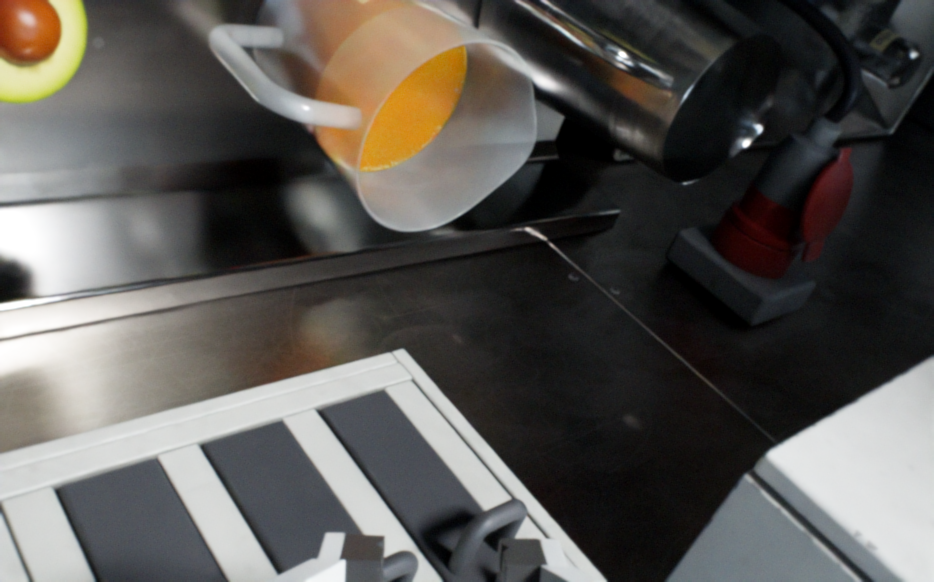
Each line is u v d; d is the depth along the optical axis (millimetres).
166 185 540
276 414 341
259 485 308
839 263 867
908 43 1192
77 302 442
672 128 650
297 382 359
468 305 588
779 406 612
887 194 1112
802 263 836
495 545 318
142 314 475
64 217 487
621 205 807
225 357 468
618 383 570
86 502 280
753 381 628
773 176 666
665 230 793
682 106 654
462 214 644
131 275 465
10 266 440
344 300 546
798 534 312
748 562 331
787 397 625
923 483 335
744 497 327
